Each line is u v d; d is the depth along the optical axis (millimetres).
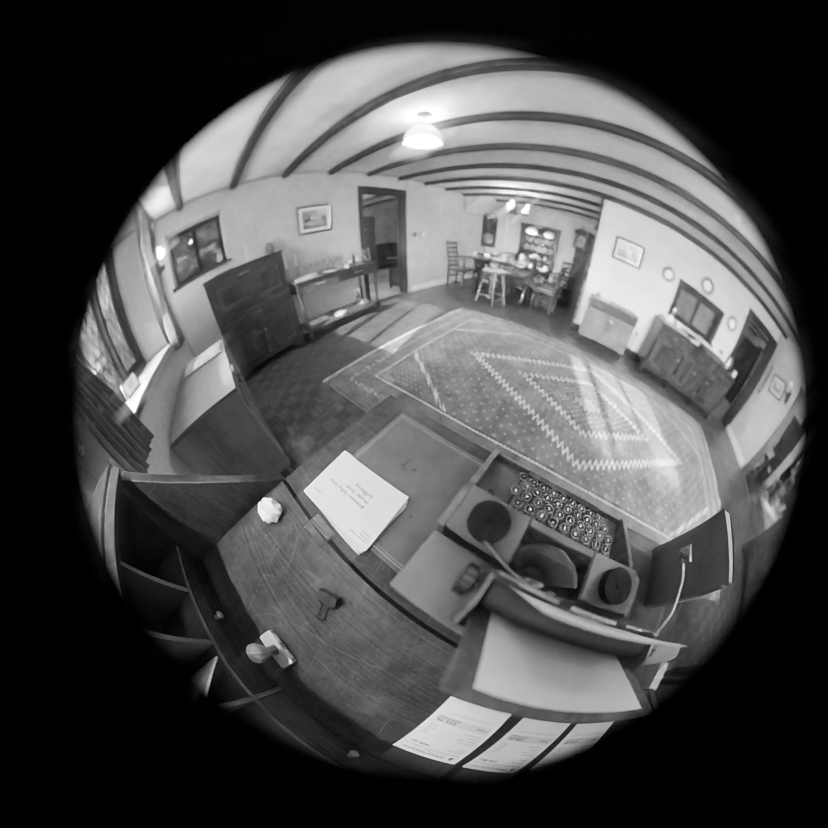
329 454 389
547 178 1478
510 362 2041
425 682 128
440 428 451
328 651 145
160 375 492
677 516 815
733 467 921
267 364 2002
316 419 1439
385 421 459
